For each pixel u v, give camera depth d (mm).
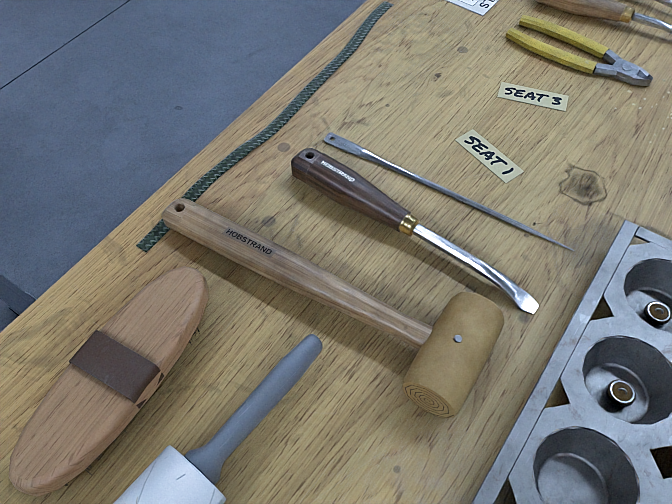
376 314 458
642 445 399
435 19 704
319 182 540
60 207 1658
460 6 716
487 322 438
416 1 724
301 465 425
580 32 687
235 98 1889
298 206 553
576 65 645
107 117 1851
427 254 522
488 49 672
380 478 419
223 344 477
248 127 610
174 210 523
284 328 484
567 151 586
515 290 490
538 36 684
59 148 1781
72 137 1805
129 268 518
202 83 1930
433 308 492
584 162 578
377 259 520
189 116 1848
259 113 621
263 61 1986
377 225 540
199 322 461
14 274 1539
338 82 646
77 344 479
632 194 555
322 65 661
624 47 671
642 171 570
